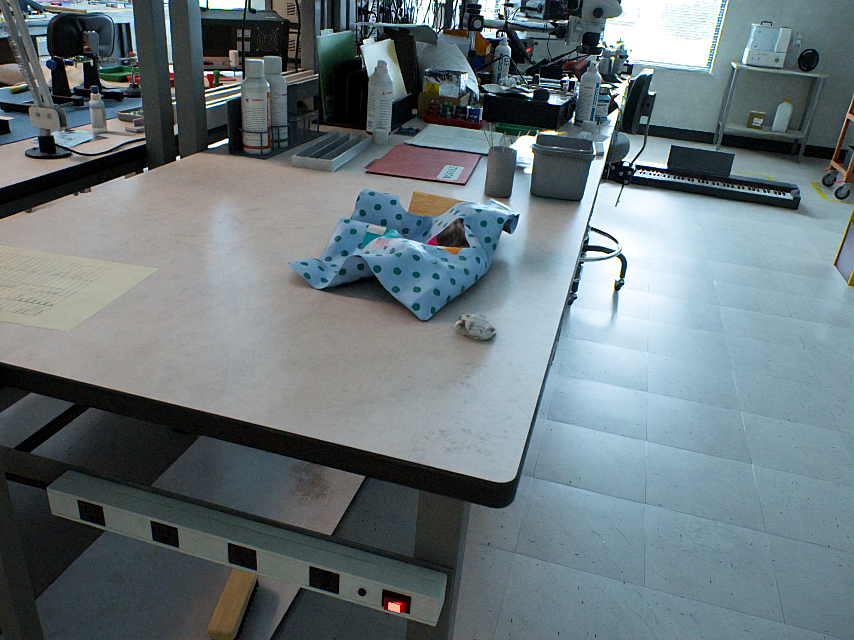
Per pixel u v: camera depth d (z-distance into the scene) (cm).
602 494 192.4
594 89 225.8
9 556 87.1
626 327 287.9
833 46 597.8
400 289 95.4
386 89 183.7
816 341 290.0
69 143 162.3
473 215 112.3
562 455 206.9
